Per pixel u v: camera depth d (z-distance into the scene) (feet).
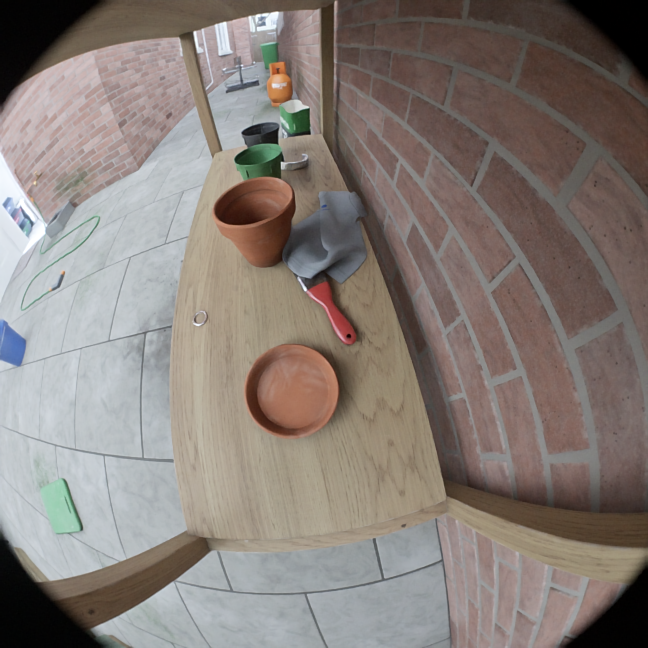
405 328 1.949
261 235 1.213
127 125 3.404
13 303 2.652
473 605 0.721
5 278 2.873
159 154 4.790
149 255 2.928
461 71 0.535
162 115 5.047
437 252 1.252
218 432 1.127
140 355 2.257
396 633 0.938
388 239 1.937
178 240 3.031
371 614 1.120
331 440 1.132
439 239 1.195
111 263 2.905
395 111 1.176
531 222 0.578
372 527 0.969
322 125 2.507
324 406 1.183
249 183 1.348
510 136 0.512
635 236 0.216
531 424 0.684
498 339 0.875
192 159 4.280
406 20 0.562
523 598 0.351
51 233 3.574
